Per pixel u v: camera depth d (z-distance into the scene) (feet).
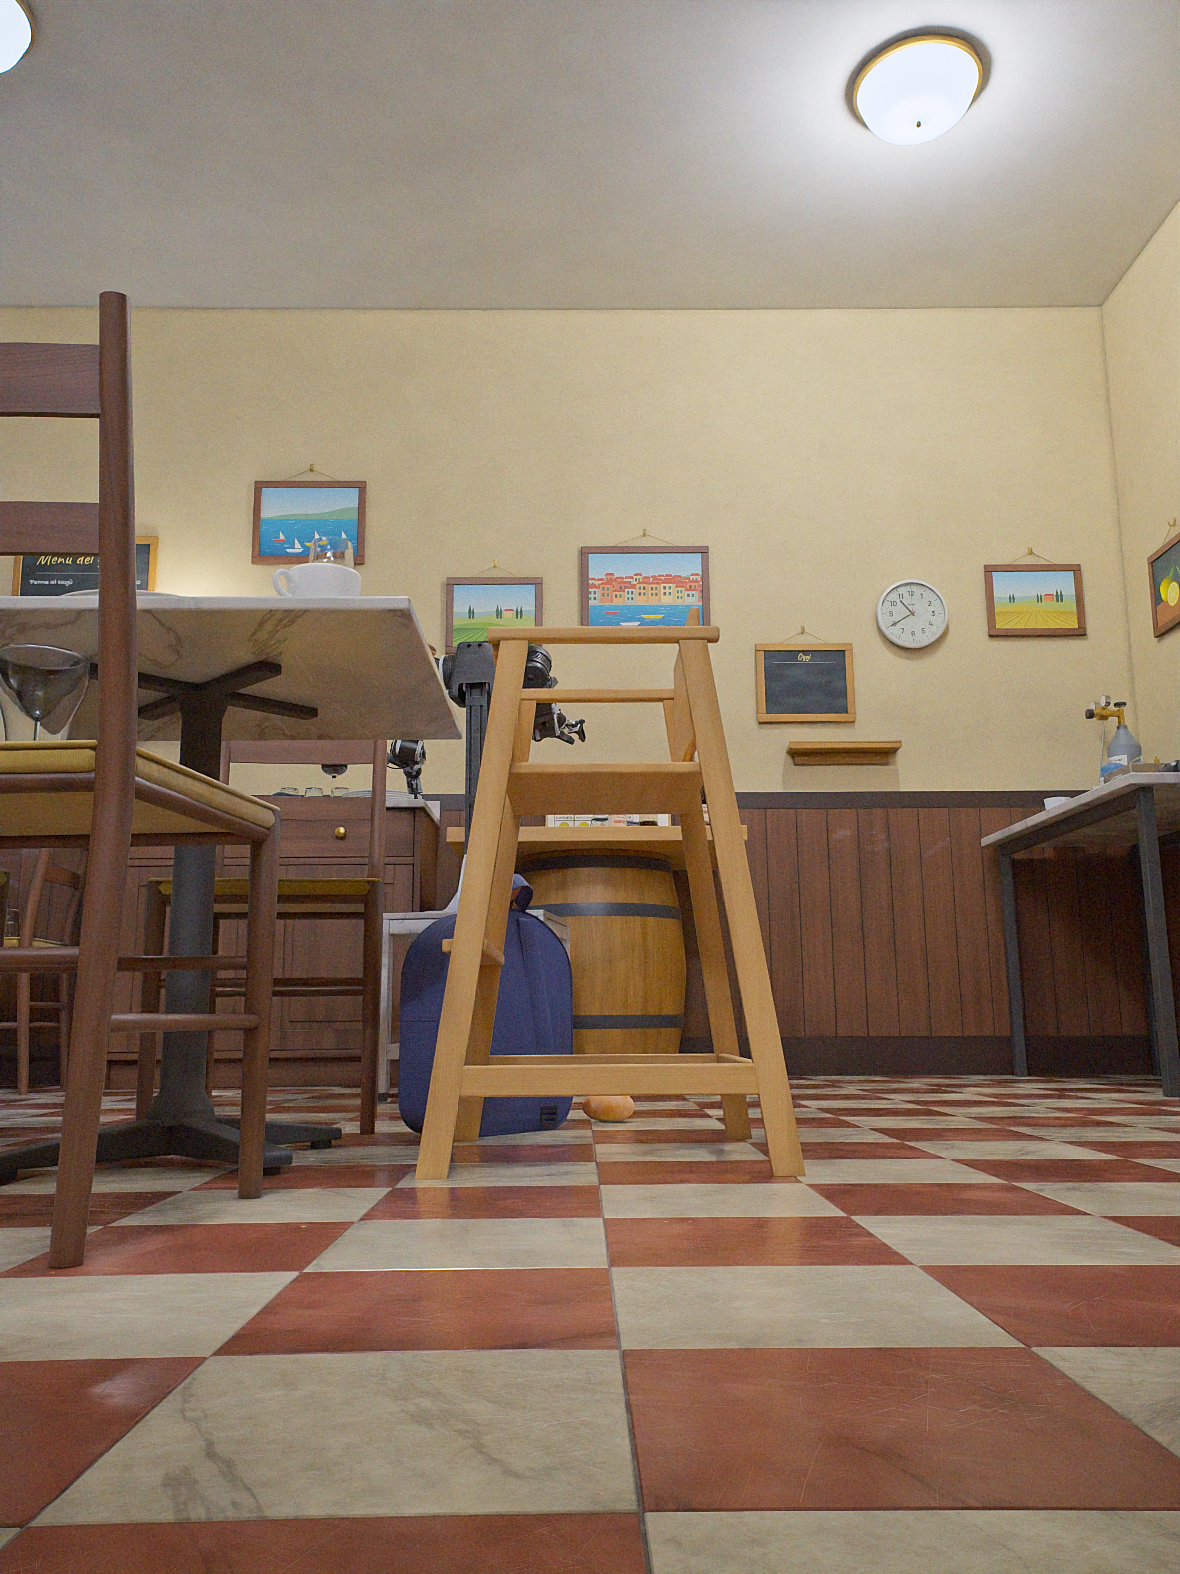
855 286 15.173
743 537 15.079
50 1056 13.847
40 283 15.032
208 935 6.111
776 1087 5.258
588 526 15.080
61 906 14.156
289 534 14.967
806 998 14.069
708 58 11.601
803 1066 13.926
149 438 15.215
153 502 15.064
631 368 15.469
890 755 14.598
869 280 15.056
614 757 14.552
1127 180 13.366
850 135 12.615
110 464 3.789
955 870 14.359
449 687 11.188
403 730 7.334
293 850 12.894
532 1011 7.362
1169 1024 10.232
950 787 14.536
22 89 11.971
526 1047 7.291
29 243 14.275
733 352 15.526
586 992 11.972
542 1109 7.319
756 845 14.381
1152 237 14.336
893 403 15.425
